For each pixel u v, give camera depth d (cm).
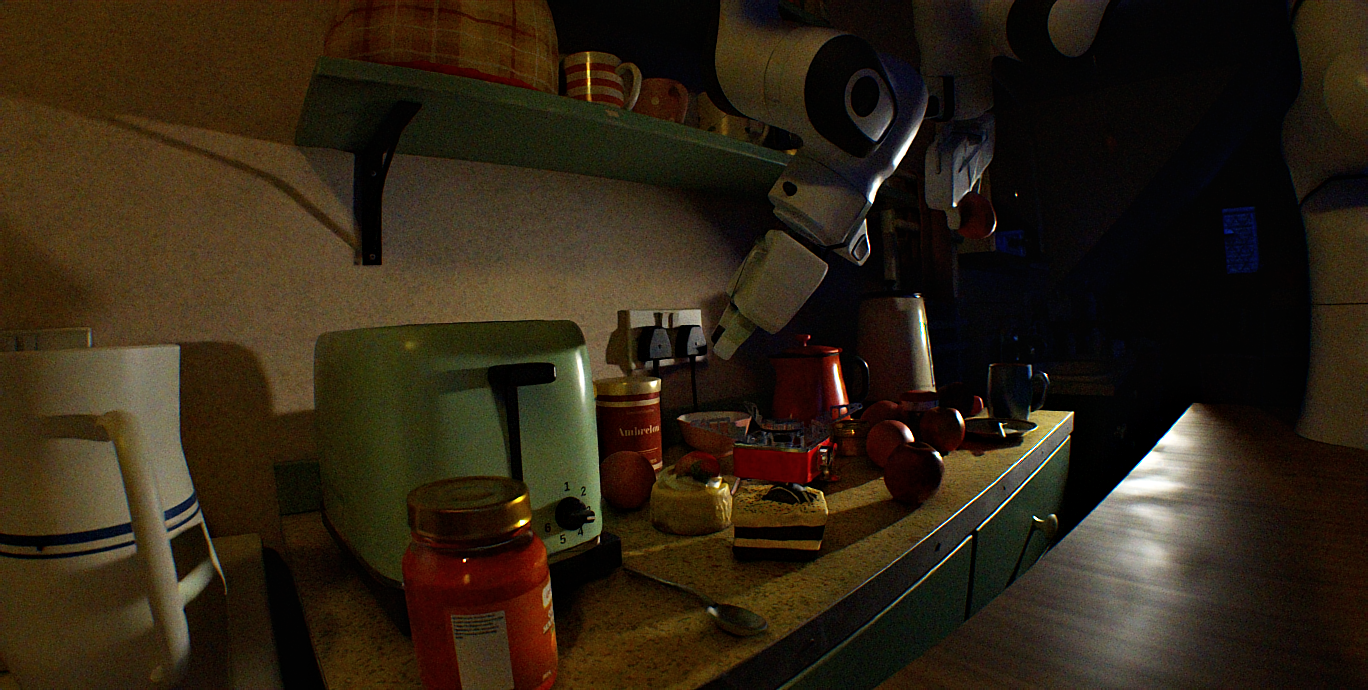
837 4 127.9
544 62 55.5
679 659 29.0
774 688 30.6
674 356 89.0
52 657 14.1
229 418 51.6
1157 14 149.3
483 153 66.5
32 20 36.0
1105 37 175.0
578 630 32.7
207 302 50.4
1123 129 218.8
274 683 25.8
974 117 58.6
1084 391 128.2
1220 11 134.6
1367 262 29.2
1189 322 374.4
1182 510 29.0
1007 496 57.7
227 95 50.9
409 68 45.5
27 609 14.1
